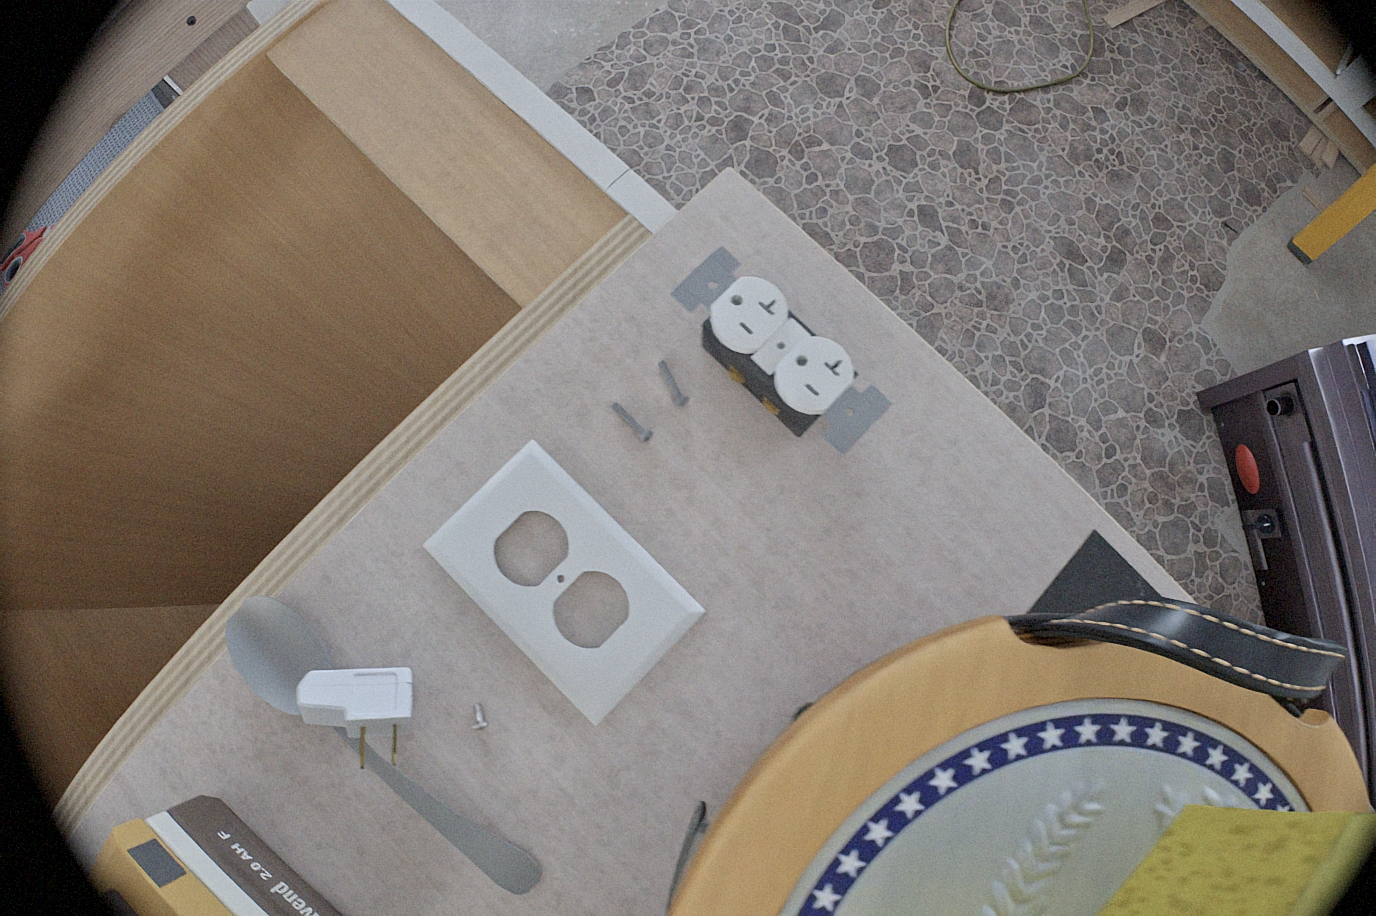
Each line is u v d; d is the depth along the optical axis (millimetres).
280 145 423
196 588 728
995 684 196
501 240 347
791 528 305
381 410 789
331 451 765
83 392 424
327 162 467
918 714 194
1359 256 1377
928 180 1348
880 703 194
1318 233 1290
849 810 189
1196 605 169
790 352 280
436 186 351
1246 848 111
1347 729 1005
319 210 495
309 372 630
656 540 302
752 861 186
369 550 296
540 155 356
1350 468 973
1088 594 304
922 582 303
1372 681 942
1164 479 1261
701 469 308
